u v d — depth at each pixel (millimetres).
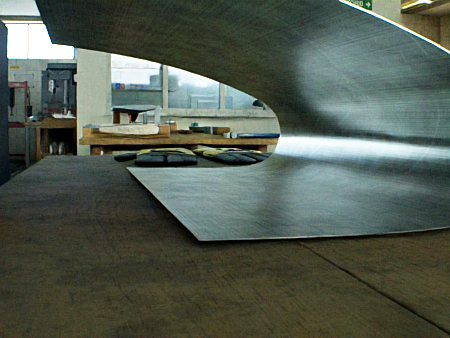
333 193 497
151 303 204
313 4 322
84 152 5807
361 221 362
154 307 199
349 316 194
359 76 462
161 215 398
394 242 316
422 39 324
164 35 520
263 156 950
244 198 462
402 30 320
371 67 423
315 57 453
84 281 229
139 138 2146
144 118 4162
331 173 588
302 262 270
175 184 548
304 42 418
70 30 560
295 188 537
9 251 276
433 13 11311
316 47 421
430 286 229
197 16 416
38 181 603
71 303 200
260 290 223
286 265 264
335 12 325
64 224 354
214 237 297
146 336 171
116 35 561
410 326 183
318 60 460
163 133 2281
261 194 492
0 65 696
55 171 726
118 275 240
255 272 250
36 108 12016
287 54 474
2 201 448
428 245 309
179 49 585
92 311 192
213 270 252
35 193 502
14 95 11446
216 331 178
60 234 323
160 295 214
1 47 700
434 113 440
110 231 336
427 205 402
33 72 11918
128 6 417
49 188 542
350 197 470
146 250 289
